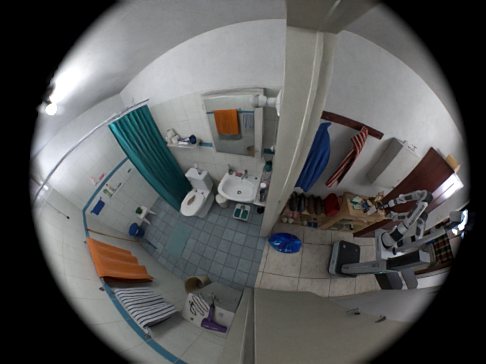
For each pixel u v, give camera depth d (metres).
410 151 0.331
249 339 0.191
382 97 0.330
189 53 0.479
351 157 0.761
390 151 0.505
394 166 0.503
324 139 0.721
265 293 0.873
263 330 0.247
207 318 0.393
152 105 0.913
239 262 1.343
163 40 0.268
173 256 1.319
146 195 1.792
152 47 0.282
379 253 0.447
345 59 0.302
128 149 0.791
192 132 1.125
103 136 0.742
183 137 1.219
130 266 0.498
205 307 0.478
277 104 0.350
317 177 1.049
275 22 0.264
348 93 0.458
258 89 0.556
